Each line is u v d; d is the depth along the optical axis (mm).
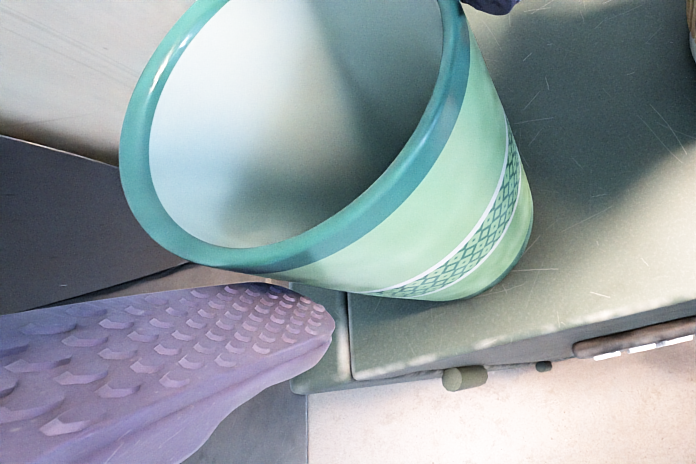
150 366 57
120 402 52
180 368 60
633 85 188
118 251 891
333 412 835
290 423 849
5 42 508
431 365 190
